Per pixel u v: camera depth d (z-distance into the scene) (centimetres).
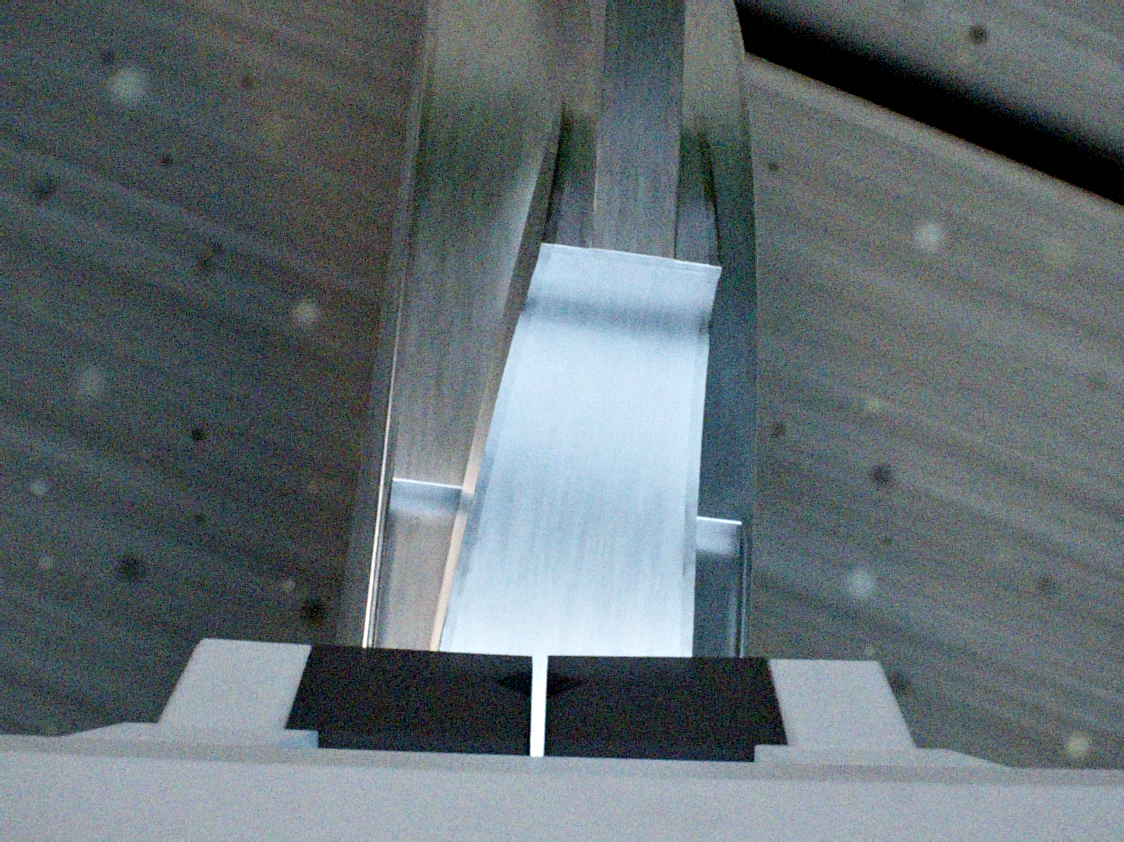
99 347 28.0
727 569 20.7
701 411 19.2
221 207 27.9
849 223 28.4
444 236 21.8
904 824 7.4
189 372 28.0
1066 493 28.7
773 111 28.2
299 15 27.8
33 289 27.9
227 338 28.0
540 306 18.8
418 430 20.7
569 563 19.3
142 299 27.9
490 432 19.1
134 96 27.8
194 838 7.1
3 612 28.1
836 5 28.3
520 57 23.6
